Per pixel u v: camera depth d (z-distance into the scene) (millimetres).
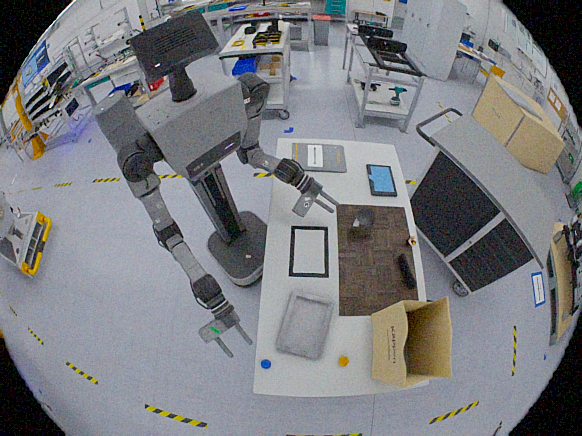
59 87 2074
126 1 3419
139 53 369
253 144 981
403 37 3767
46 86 1705
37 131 2139
